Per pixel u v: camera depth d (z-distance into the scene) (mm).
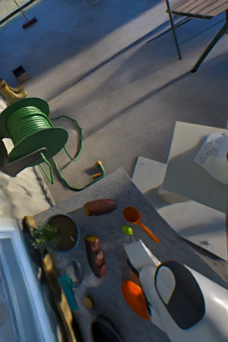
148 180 1342
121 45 2135
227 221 1086
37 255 765
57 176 1790
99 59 2214
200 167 641
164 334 548
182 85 1554
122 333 577
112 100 1868
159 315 405
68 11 3044
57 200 1667
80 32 2629
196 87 1492
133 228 672
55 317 594
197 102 1434
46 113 1211
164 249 608
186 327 349
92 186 841
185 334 353
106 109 1859
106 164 1597
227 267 1024
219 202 585
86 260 697
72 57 2466
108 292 623
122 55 2060
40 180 1767
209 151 645
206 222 1103
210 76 1485
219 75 1460
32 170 1714
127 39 2130
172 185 653
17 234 707
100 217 753
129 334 571
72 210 832
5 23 3991
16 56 3116
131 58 1976
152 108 1601
